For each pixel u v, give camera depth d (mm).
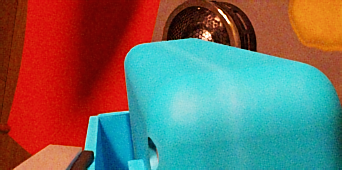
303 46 565
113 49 1114
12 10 1971
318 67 559
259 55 109
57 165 103
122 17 1084
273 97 85
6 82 2042
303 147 84
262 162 84
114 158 165
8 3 1977
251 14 591
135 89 122
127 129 165
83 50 1159
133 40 1078
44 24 1201
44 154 109
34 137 1253
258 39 590
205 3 574
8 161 2100
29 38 1217
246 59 104
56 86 1212
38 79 1235
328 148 85
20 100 1252
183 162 84
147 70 119
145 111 92
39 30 1207
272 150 84
